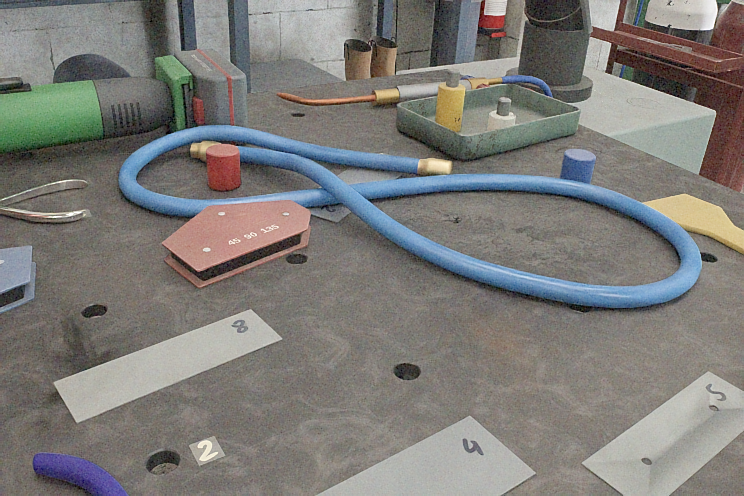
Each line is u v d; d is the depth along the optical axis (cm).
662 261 55.3
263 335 44.0
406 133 77.3
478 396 40.2
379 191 61.5
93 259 51.2
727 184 206.5
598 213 62.3
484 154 72.4
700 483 35.1
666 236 57.6
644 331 46.7
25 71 242.2
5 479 33.1
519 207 62.5
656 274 53.4
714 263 55.4
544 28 125.0
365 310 47.2
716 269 54.6
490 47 348.5
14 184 61.6
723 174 196.3
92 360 41.1
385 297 48.7
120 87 67.8
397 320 46.4
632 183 68.9
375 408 38.9
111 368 40.5
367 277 50.9
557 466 35.7
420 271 51.9
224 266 49.8
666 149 126.2
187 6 253.2
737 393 41.3
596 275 52.8
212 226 53.3
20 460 34.2
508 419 38.6
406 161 66.2
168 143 67.0
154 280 49.1
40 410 37.3
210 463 34.7
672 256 56.1
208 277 49.1
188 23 256.2
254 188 63.4
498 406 39.5
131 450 35.2
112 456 34.8
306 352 42.9
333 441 36.5
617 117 122.7
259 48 285.4
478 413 38.9
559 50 125.7
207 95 68.5
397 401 39.5
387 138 76.4
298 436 36.7
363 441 36.6
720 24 192.8
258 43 284.2
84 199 59.7
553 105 82.7
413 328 45.7
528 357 43.6
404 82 95.9
